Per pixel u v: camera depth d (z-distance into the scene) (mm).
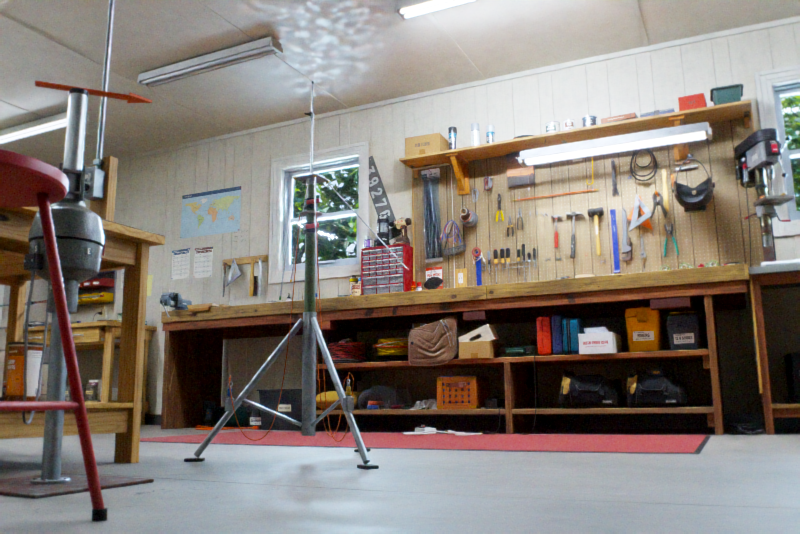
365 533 1199
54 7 4355
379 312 4760
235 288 6224
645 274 4035
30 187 1336
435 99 5648
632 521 1269
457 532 1198
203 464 2493
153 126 6323
